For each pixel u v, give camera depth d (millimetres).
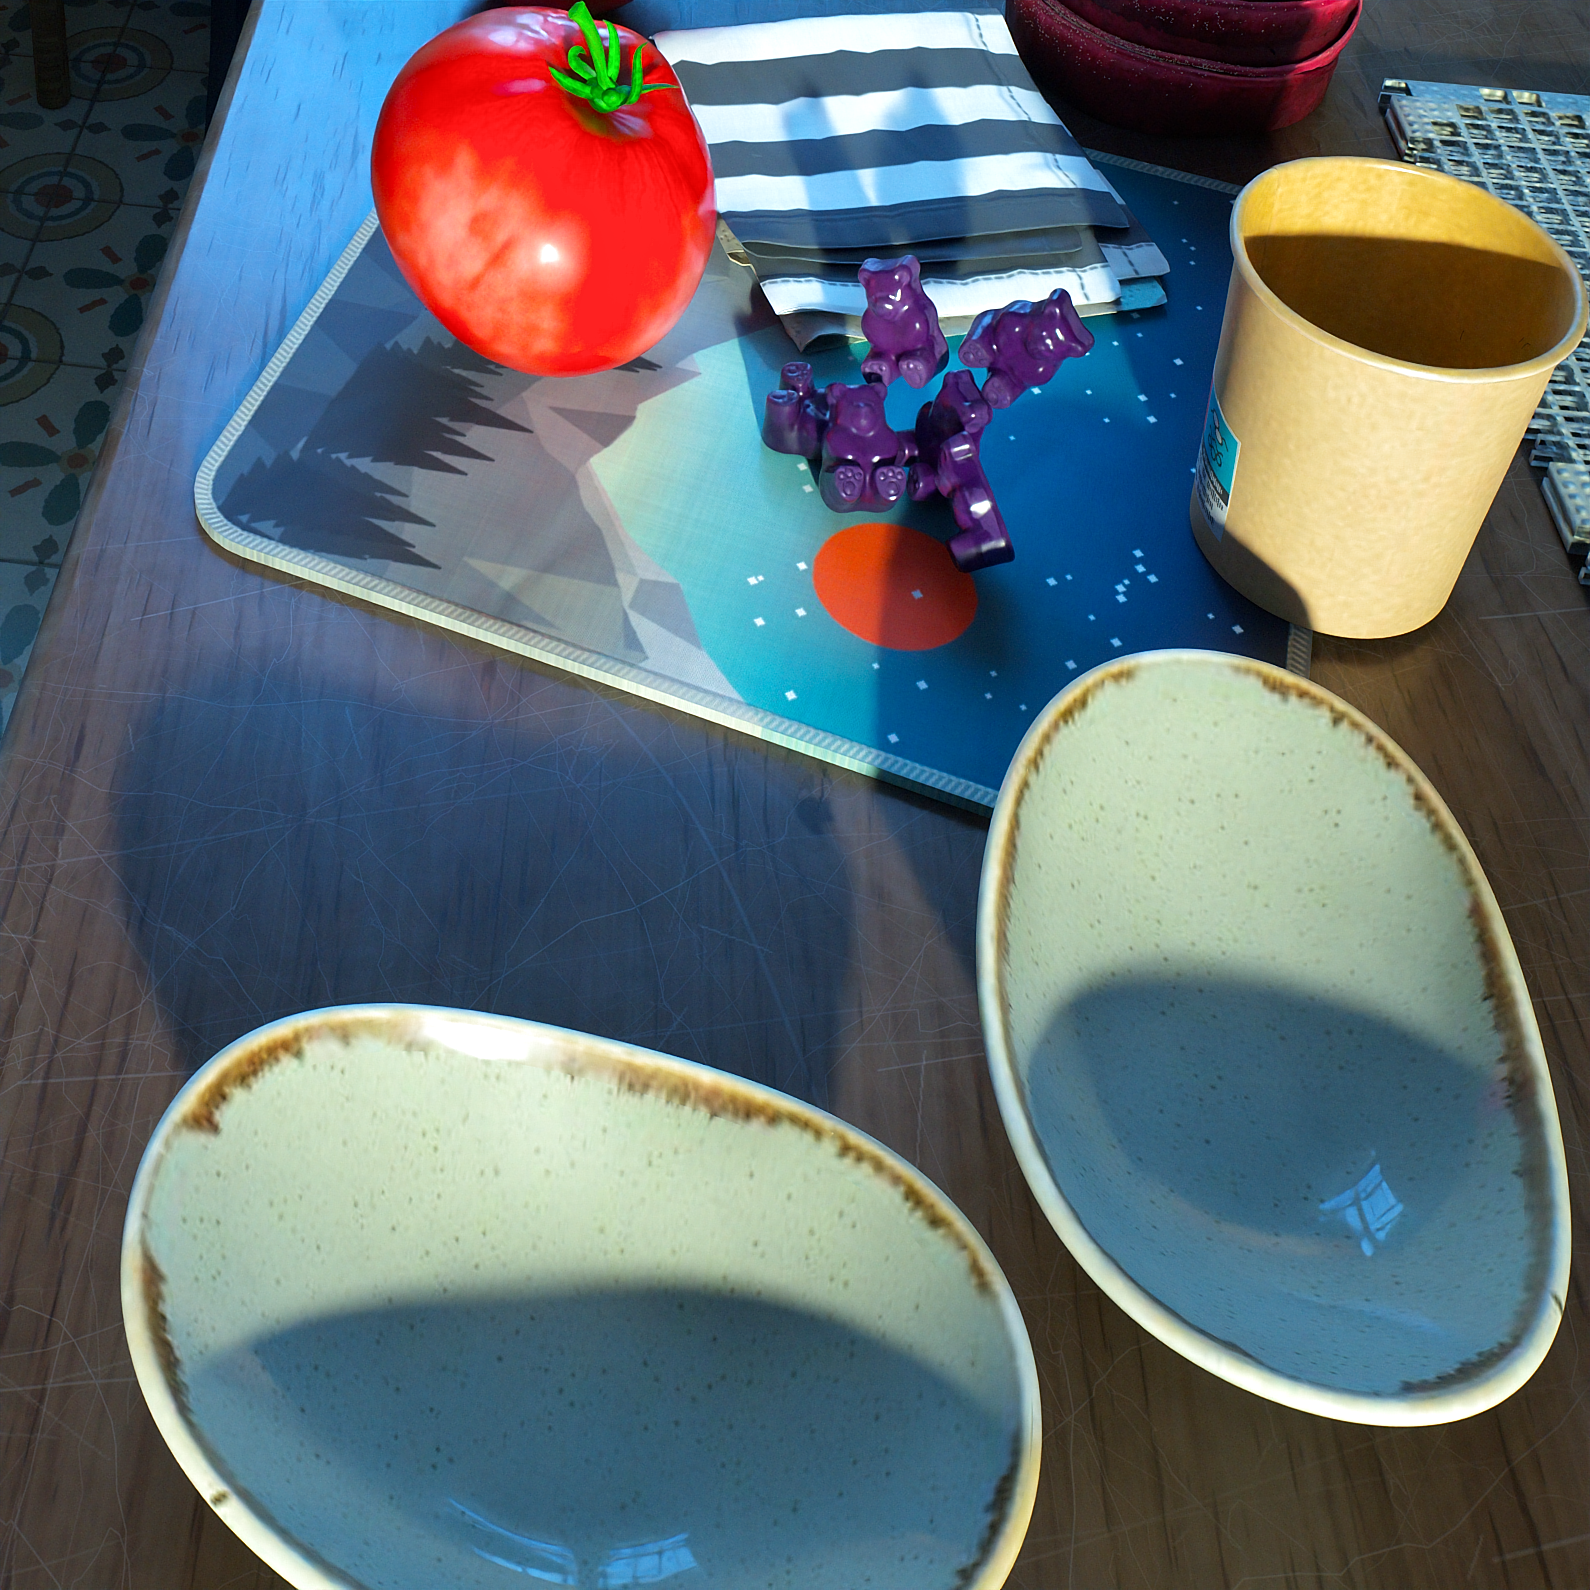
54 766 382
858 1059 338
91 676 398
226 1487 261
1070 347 411
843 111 524
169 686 397
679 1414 290
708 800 377
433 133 432
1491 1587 279
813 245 480
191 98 1980
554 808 375
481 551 420
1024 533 425
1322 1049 333
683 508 430
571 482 435
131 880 363
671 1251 304
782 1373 290
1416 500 382
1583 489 429
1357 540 390
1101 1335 304
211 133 538
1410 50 570
